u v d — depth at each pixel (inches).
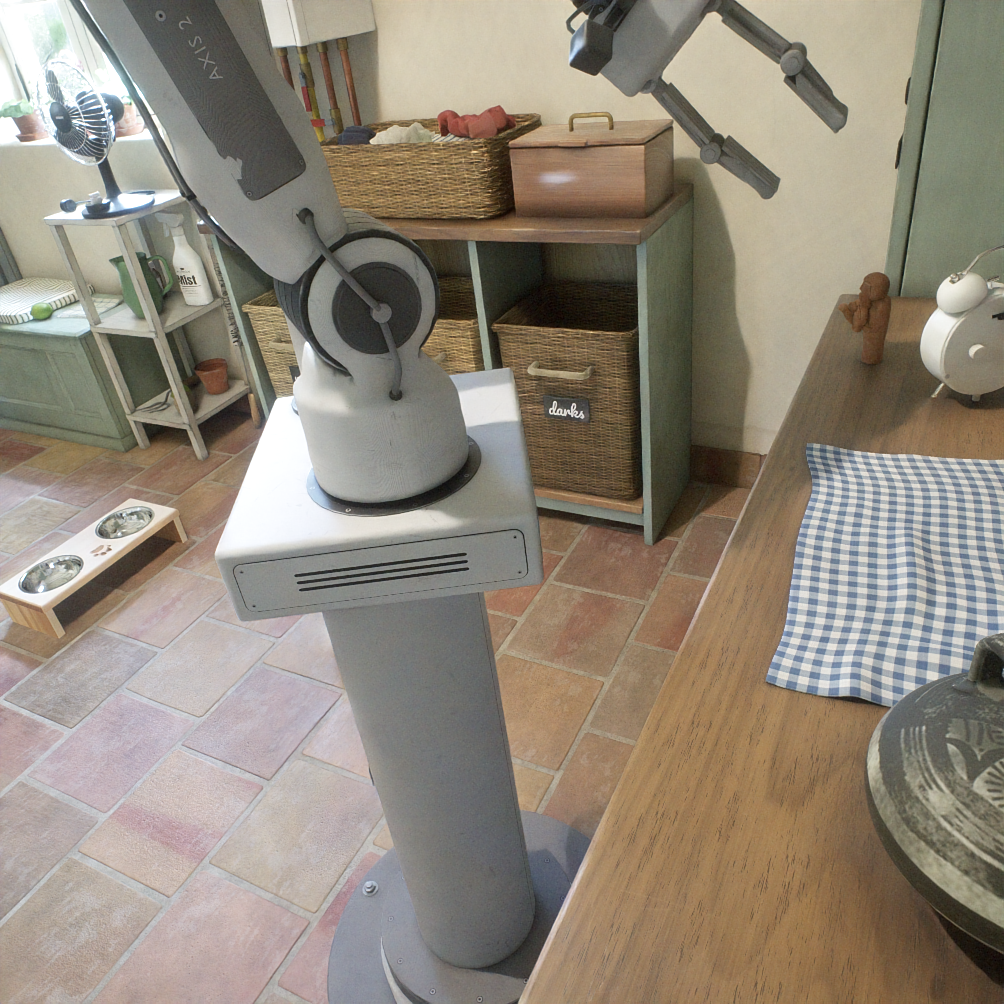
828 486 25.27
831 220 71.09
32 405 119.38
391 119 85.03
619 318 83.53
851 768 16.87
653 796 16.88
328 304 24.67
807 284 74.87
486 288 75.99
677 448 84.56
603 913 14.96
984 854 12.30
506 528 27.51
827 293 74.50
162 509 91.62
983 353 26.91
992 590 20.62
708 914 14.71
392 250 24.85
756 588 21.82
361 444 27.17
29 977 52.52
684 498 88.64
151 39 20.46
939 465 25.49
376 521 27.95
